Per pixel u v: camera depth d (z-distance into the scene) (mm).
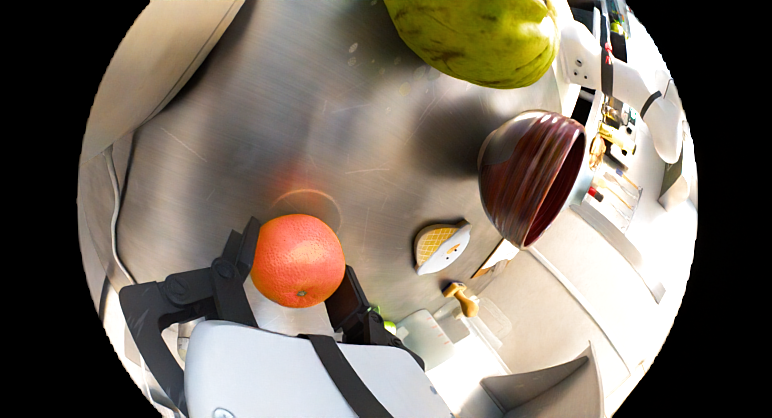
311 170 109
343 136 107
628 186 489
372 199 141
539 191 90
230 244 69
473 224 235
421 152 137
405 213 165
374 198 142
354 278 121
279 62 68
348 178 123
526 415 150
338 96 92
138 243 56
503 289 537
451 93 119
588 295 302
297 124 91
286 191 109
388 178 137
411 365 68
